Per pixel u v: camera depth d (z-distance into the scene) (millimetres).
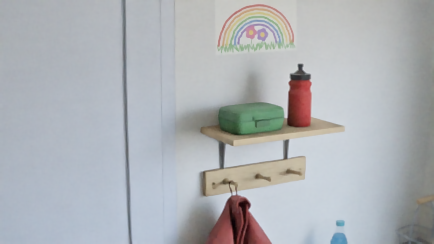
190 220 1881
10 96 1547
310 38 1976
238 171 1909
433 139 2319
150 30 1694
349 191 2184
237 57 1856
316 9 1967
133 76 1695
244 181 1927
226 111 1750
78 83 1631
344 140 2127
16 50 1533
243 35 1851
